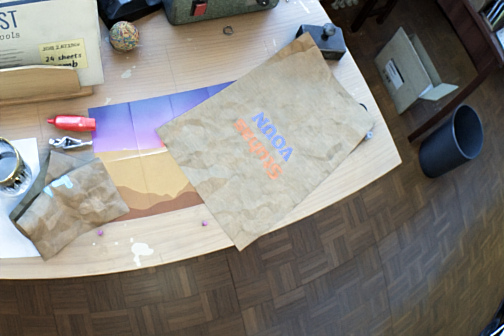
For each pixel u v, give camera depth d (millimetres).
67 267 406
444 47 1458
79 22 553
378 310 608
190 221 459
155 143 553
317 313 698
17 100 595
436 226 786
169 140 555
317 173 491
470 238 632
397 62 1261
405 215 888
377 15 1653
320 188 472
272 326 703
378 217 922
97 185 465
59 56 577
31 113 591
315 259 867
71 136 563
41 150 543
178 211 471
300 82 620
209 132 562
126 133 567
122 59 670
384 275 724
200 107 595
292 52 646
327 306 708
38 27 544
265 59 662
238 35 705
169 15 705
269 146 536
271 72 639
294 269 857
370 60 1454
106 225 457
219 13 712
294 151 525
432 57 1422
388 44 1327
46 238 401
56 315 783
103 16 717
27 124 575
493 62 664
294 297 774
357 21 1532
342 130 540
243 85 623
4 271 392
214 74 643
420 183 968
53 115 589
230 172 510
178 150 542
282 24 722
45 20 540
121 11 702
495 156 883
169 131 566
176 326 756
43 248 395
